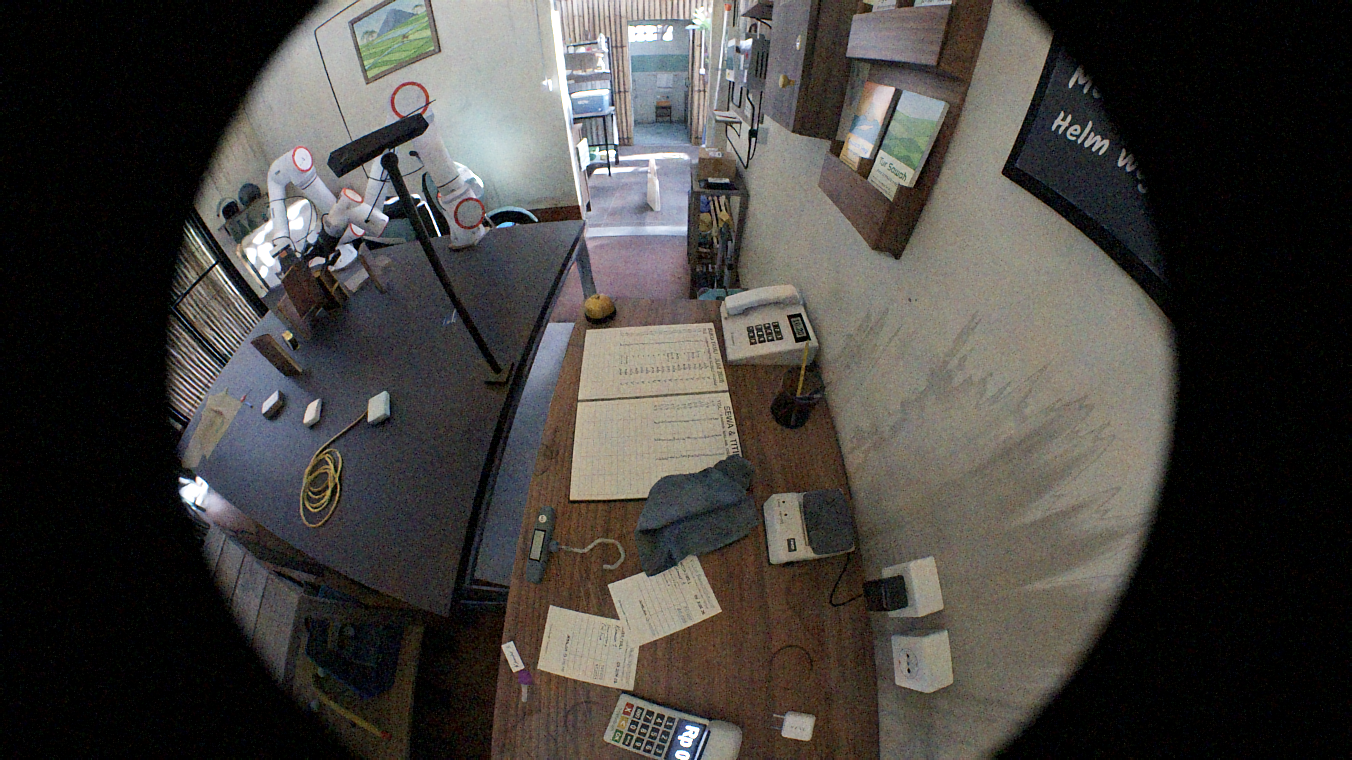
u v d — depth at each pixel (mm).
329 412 601
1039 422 179
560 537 474
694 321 794
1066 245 143
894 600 274
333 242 654
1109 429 110
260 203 1494
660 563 440
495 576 826
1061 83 92
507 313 825
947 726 161
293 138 1379
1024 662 121
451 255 1061
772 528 435
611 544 470
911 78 273
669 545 451
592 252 2411
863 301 507
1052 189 139
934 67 195
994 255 227
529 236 1110
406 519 464
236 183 1160
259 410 580
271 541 861
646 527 460
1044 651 108
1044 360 177
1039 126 130
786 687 322
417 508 481
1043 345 177
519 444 1134
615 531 484
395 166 309
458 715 636
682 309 823
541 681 325
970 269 264
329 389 649
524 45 1374
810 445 580
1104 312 116
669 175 3608
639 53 5158
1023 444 194
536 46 1391
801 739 249
